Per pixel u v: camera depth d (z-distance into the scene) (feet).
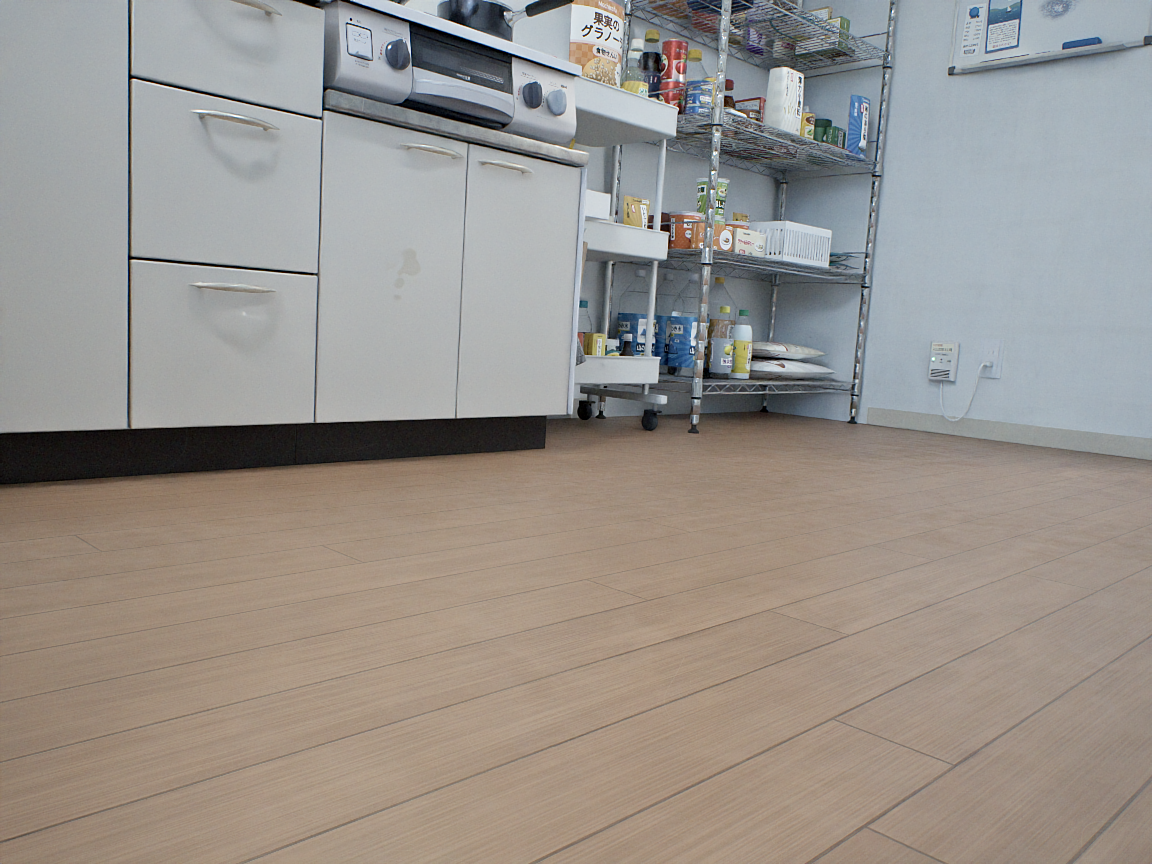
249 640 2.541
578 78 7.088
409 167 5.444
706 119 8.445
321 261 5.132
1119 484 6.755
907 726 2.239
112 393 4.459
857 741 2.137
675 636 2.790
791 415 11.010
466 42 5.714
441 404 5.821
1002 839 1.751
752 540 4.161
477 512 4.399
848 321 10.597
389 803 1.741
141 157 4.417
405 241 5.489
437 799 1.766
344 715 2.107
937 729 2.233
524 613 2.920
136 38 4.339
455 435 6.199
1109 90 8.655
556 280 6.367
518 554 3.654
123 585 2.959
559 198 6.292
